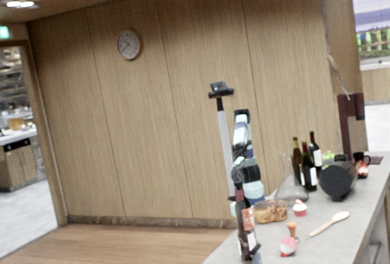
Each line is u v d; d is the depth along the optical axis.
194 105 4.734
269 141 4.452
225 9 4.367
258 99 4.411
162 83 4.848
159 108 4.931
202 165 4.843
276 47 4.226
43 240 5.431
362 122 5.339
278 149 4.428
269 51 4.264
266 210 2.359
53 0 4.291
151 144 5.077
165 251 4.561
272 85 4.320
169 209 5.155
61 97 5.514
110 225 5.572
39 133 5.663
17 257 5.034
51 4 4.507
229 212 4.819
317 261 1.887
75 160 5.630
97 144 5.420
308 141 4.280
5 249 5.338
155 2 4.682
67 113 5.526
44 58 5.503
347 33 4.864
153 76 4.879
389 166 2.978
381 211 2.823
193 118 4.772
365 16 10.876
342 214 2.303
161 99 4.896
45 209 6.701
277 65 4.258
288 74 4.230
